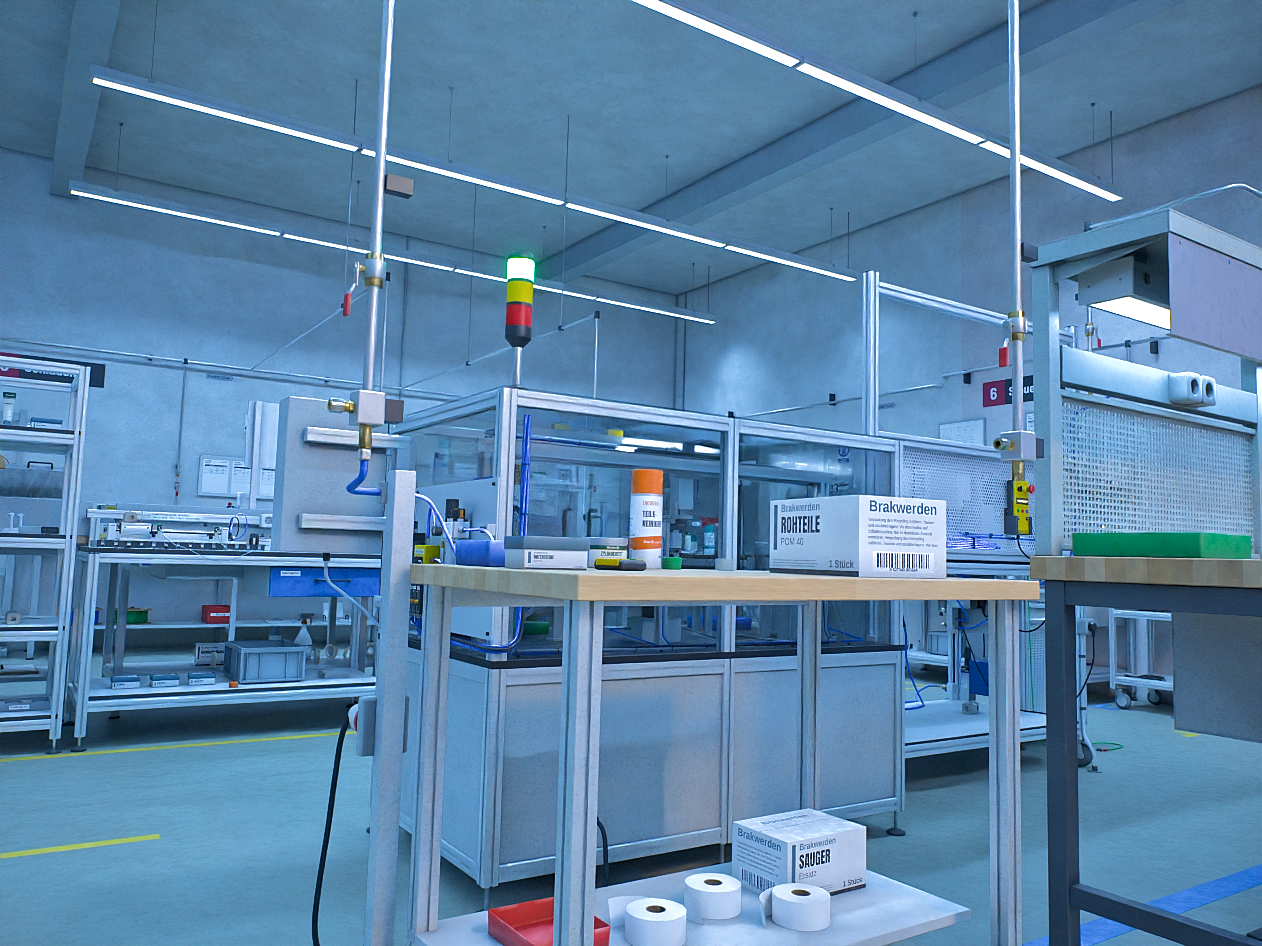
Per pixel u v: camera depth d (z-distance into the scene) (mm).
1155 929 1748
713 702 2671
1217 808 3510
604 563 1581
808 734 2138
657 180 7832
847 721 2958
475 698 2367
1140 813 3406
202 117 6914
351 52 5949
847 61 5889
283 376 8657
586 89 6337
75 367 3996
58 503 4549
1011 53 1996
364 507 2821
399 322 9305
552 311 10278
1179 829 3209
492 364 9838
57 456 7634
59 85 6489
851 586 1479
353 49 5913
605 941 1559
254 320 8546
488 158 7490
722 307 10494
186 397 8193
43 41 5922
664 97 6416
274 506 2761
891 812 3323
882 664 3061
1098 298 2031
